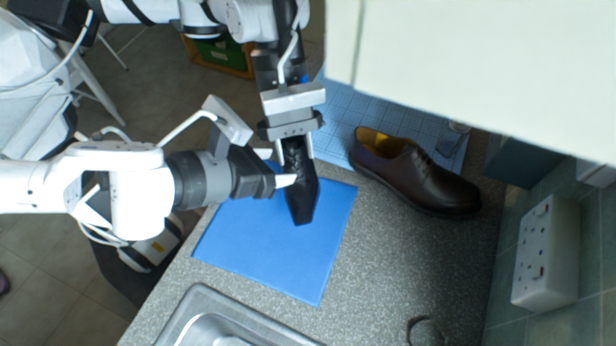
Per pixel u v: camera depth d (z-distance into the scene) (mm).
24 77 587
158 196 440
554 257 421
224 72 2360
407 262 687
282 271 684
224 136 473
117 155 402
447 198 690
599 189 431
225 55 2249
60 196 398
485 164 658
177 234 1082
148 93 2271
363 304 646
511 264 603
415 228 726
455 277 668
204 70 2378
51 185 391
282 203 769
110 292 1563
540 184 606
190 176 458
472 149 834
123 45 2564
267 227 738
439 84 176
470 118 184
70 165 390
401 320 628
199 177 466
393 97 196
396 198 767
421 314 633
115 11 661
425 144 843
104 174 452
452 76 169
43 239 1718
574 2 123
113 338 1456
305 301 652
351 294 657
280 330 623
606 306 347
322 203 765
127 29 2674
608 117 151
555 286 403
